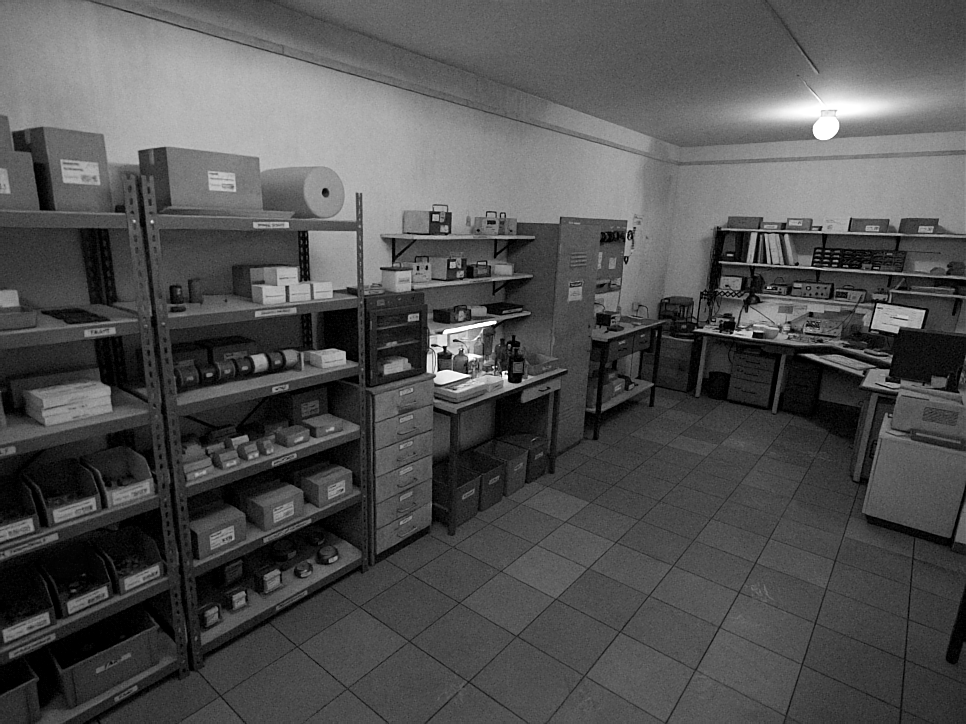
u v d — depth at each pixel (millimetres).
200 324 2008
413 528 3119
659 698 2186
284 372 2454
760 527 3473
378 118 3025
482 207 3840
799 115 4459
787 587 2896
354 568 2842
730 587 2880
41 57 1897
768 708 2159
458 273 3403
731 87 3653
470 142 3628
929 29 2531
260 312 2181
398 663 2315
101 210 1779
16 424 1769
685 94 3881
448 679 2242
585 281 4224
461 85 3470
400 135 3165
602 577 2925
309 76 2668
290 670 2261
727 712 2134
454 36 2824
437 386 3188
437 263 3350
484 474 3463
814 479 4176
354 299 2530
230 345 2362
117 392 2110
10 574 1912
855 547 3288
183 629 2169
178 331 2408
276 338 2783
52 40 1911
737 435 5020
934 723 2120
